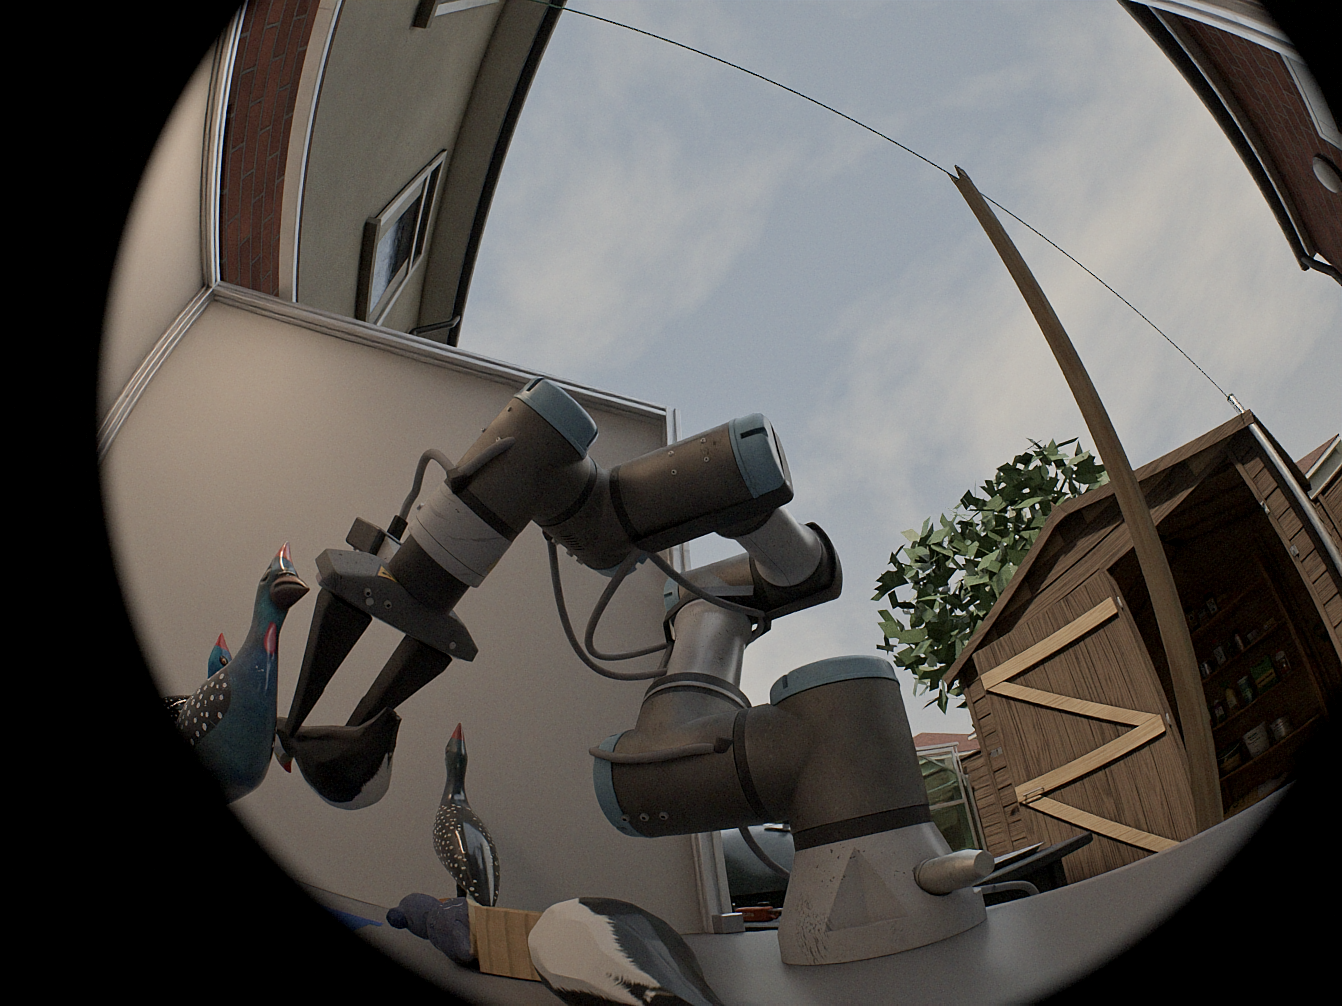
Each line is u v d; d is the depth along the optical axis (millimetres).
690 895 524
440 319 4603
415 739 522
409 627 319
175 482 517
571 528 393
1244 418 1896
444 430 871
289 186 688
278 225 1397
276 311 811
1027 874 696
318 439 724
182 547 473
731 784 319
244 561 531
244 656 200
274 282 1511
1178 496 2215
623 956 110
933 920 208
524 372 1020
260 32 773
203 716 161
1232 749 2347
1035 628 2645
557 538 404
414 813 453
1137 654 2134
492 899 318
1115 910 122
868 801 281
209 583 475
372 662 559
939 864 230
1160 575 647
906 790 290
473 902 200
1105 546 2550
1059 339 934
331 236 1945
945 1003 91
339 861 353
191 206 586
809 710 334
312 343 832
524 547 801
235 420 647
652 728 374
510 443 347
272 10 766
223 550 518
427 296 4428
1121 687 2118
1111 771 1927
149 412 538
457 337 4790
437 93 2613
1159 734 1839
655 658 772
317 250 1838
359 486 717
